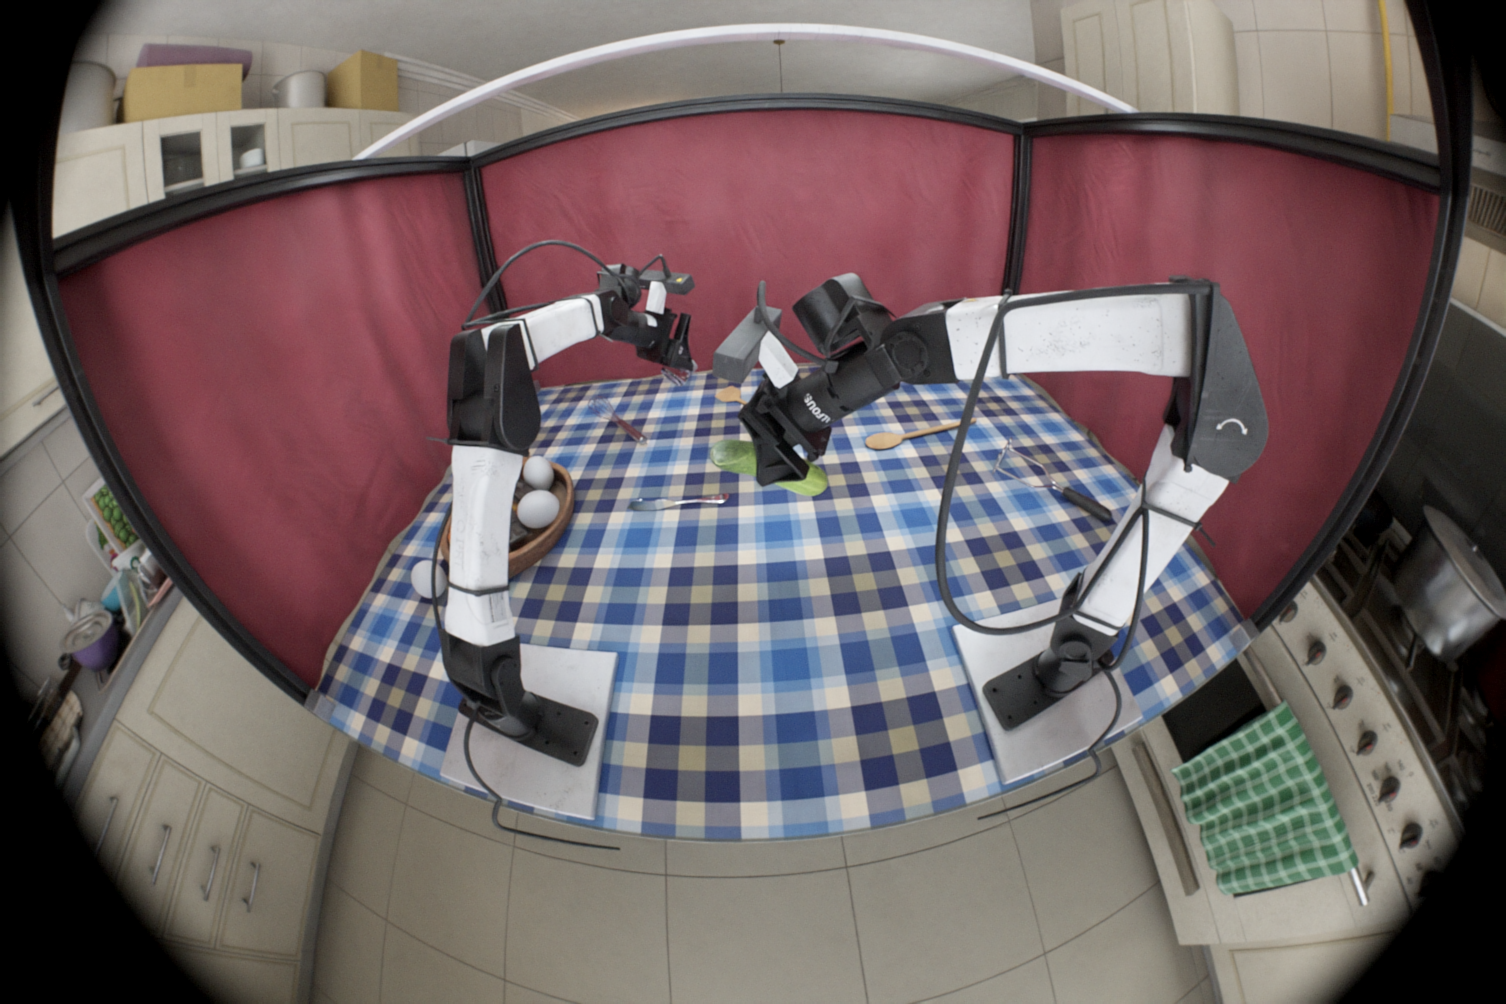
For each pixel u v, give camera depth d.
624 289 0.585
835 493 0.718
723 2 1.596
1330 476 0.191
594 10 1.400
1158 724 0.522
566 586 0.553
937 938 0.386
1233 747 0.262
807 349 1.193
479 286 0.936
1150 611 0.413
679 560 0.601
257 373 0.279
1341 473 0.170
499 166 0.806
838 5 1.659
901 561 0.578
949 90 3.310
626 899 0.509
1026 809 0.636
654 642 0.479
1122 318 0.193
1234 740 0.267
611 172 0.867
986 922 0.390
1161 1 0.301
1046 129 0.684
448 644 0.288
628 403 1.054
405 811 0.525
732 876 0.596
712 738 0.371
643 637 0.485
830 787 0.317
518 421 0.349
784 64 2.900
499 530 0.342
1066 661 0.303
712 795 0.313
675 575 0.576
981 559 0.562
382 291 0.578
